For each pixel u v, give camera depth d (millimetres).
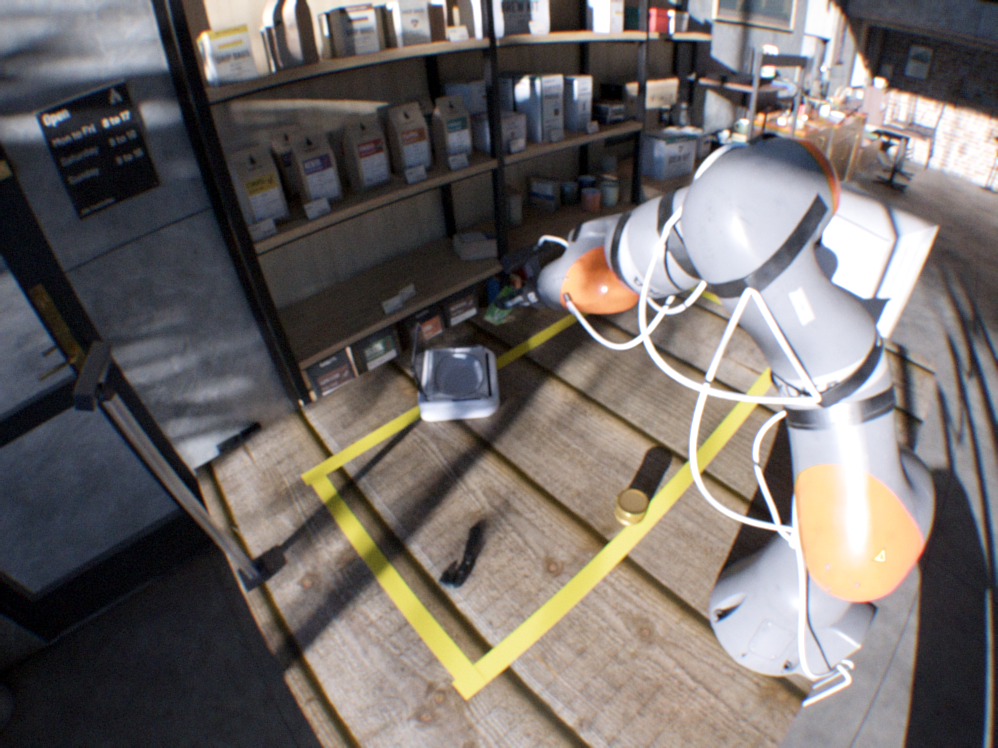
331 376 1444
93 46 778
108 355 538
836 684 1101
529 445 1098
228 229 1210
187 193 1113
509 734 624
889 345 1258
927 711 947
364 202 1143
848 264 1756
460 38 1091
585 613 776
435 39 1143
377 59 969
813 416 442
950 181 5051
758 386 1179
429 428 1164
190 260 1204
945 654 1061
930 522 411
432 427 1166
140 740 1086
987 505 1437
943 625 1136
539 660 717
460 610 801
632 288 649
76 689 1185
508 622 777
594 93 1914
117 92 867
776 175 375
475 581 845
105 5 748
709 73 2260
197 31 916
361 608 810
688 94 2387
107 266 1046
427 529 942
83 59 778
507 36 1177
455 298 1692
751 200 376
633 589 801
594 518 931
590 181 1944
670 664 683
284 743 1134
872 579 399
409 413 1210
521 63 1600
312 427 1193
